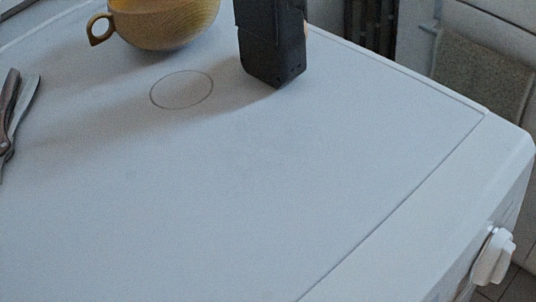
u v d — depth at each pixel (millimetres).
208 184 374
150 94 463
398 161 379
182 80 476
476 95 925
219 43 522
